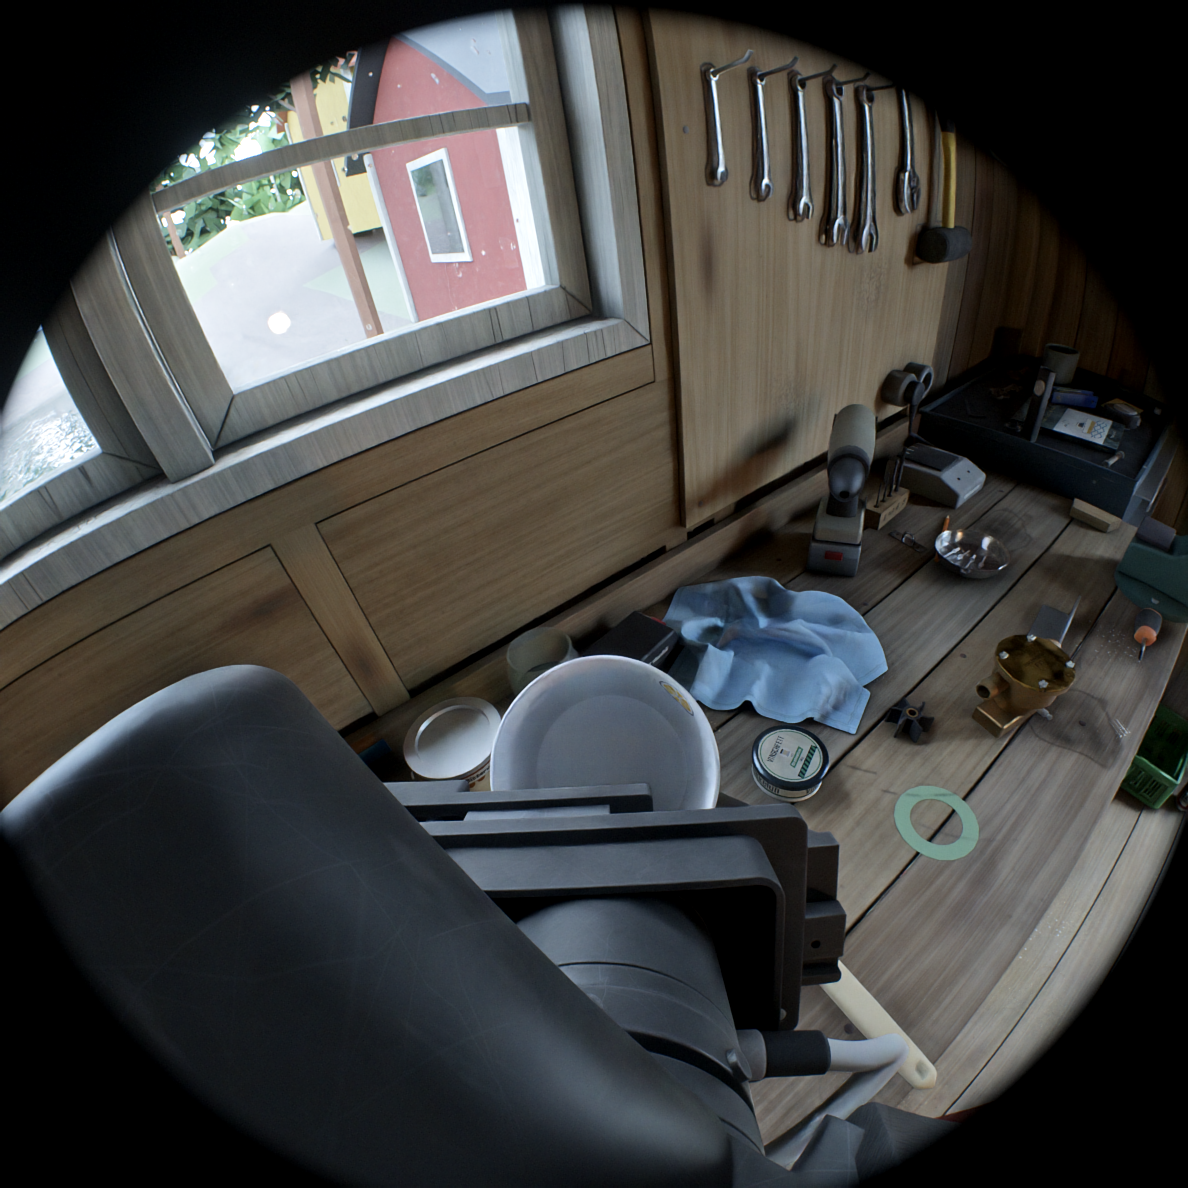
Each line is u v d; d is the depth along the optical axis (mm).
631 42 427
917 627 726
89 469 408
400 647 628
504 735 198
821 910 155
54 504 401
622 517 737
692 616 807
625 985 91
